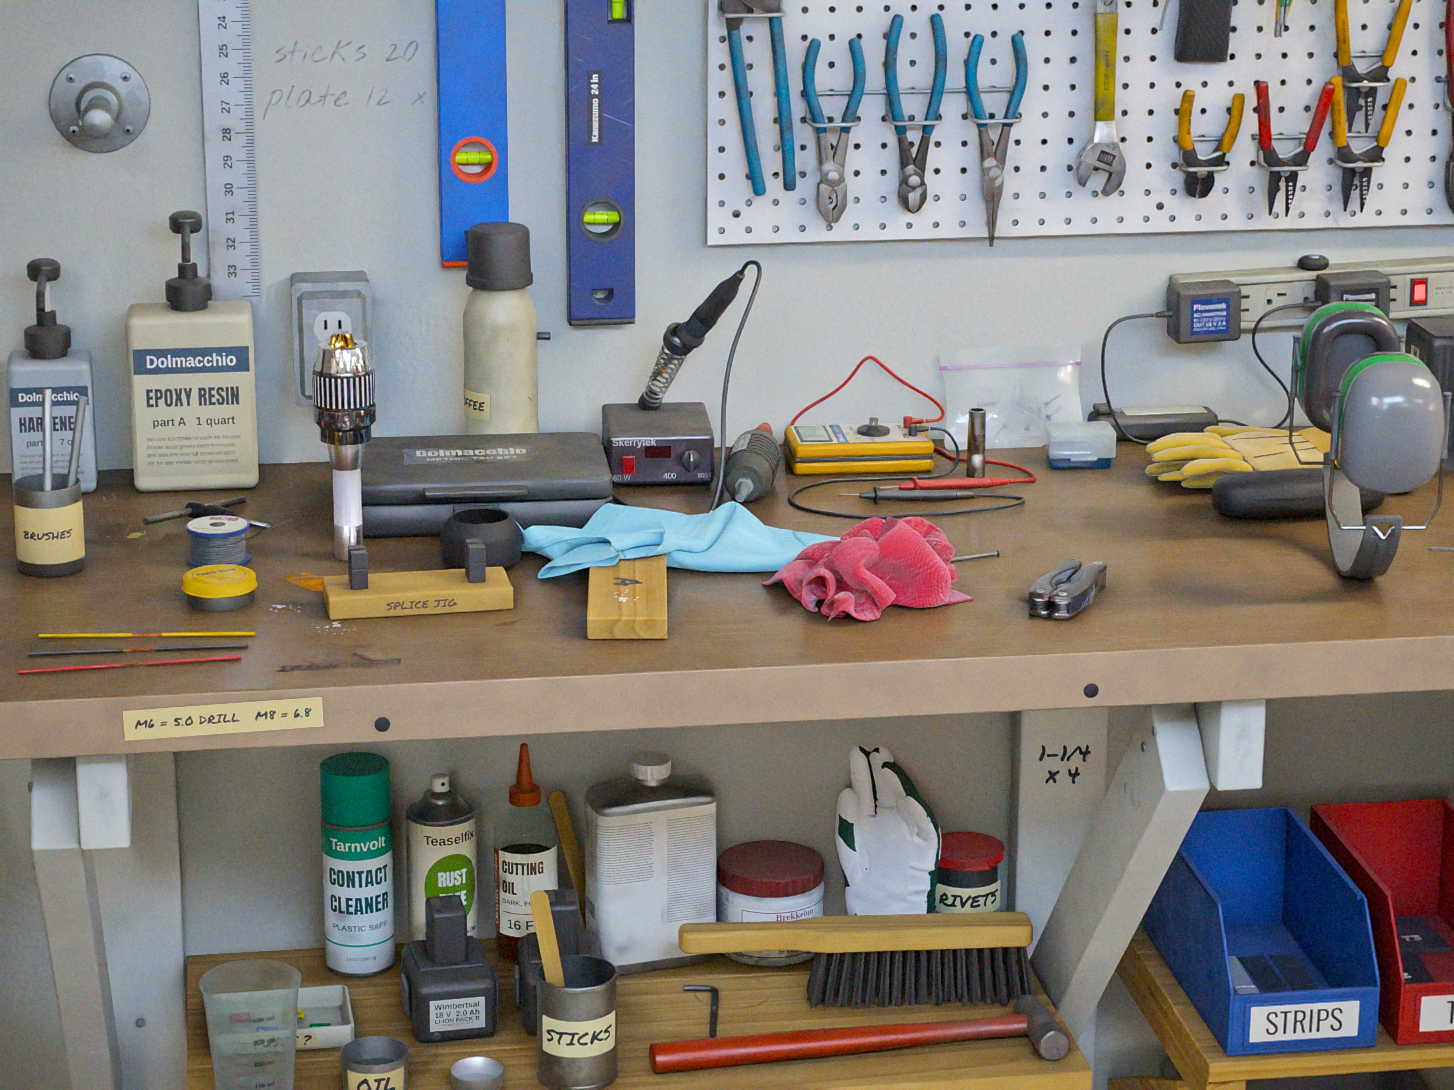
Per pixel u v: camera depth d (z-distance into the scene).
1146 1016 3.260
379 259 3.128
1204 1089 3.072
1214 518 3.012
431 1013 3.064
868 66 3.118
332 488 3.089
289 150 3.086
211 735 2.579
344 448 2.846
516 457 2.998
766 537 2.887
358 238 3.119
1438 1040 3.087
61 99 3.035
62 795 2.656
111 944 3.249
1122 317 3.195
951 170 3.160
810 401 3.232
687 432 3.083
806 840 3.368
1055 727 3.330
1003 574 2.854
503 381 3.076
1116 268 3.238
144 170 3.071
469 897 3.218
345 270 3.126
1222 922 3.063
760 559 2.845
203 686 2.579
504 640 2.685
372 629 2.710
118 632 2.700
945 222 3.174
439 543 2.930
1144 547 2.929
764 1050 3.028
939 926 3.137
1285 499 2.979
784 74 3.086
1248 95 3.181
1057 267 3.229
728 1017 3.134
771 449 3.085
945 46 3.106
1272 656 2.692
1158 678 2.683
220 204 3.084
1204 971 3.120
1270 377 3.295
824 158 3.120
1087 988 3.128
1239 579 2.844
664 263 3.170
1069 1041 3.046
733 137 3.119
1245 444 3.131
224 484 3.077
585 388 3.195
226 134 3.065
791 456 3.146
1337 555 2.878
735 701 2.635
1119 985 3.469
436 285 3.143
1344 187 3.211
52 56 3.029
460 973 3.083
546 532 2.871
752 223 3.146
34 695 2.559
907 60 3.122
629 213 3.124
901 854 3.197
